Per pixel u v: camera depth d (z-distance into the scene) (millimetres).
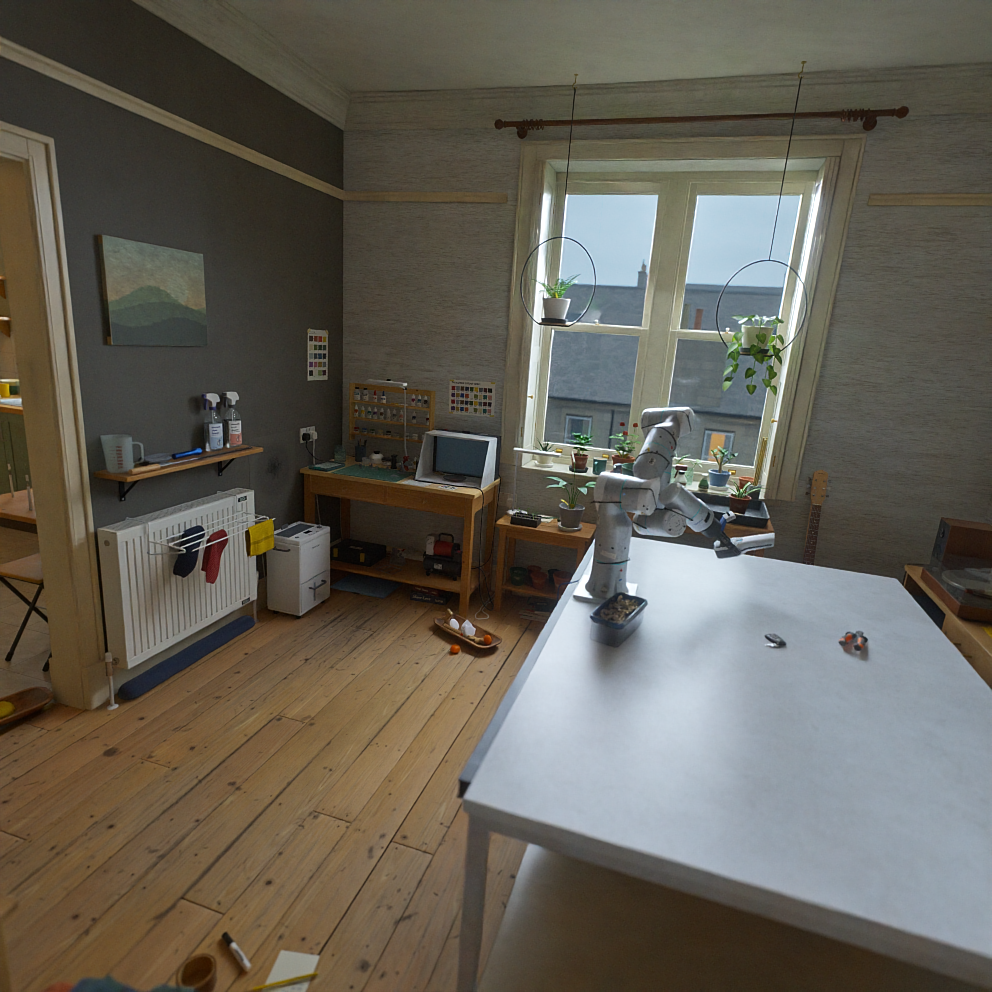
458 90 3363
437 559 3823
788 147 2865
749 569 2630
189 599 2883
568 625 1990
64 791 2156
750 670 1795
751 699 1646
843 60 2757
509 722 1470
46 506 2399
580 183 3662
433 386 3908
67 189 2233
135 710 2609
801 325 3001
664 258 3548
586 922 1551
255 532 2879
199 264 2805
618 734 1456
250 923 1736
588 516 3788
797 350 3215
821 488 3327
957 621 2314
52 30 2120
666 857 1119
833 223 3076
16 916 1716
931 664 1916
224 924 1728
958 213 2936
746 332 3040
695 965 1467
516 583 3734
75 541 2426
